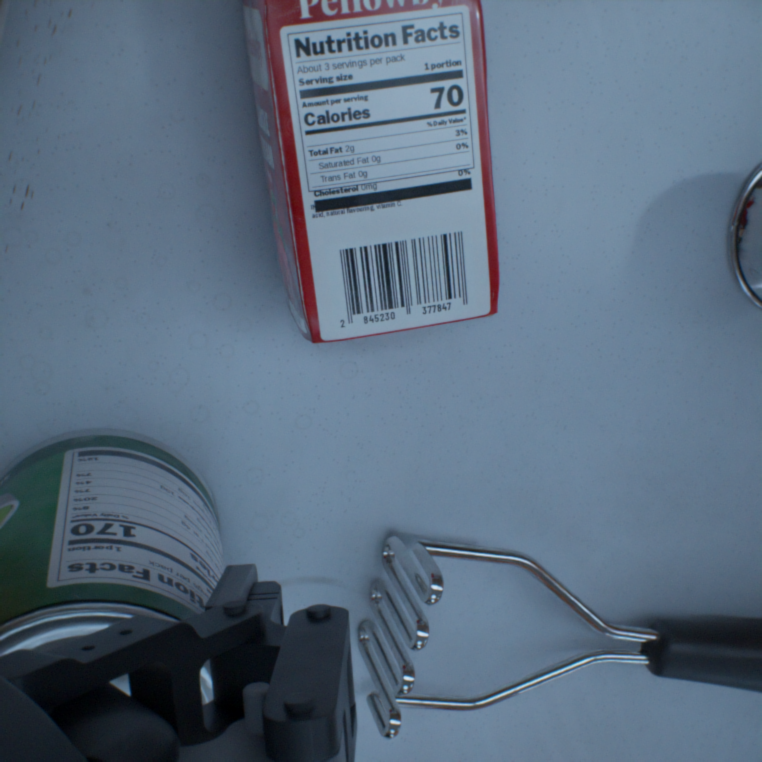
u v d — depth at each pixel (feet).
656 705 1.444
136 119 1.068
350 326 0.990
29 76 1.036
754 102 1.187
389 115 0.930
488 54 1.114
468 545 1.218
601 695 1.421
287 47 0.900
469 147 0.955
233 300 1.148
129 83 1.056
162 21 1.043
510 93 1.132
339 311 0.983
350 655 0.758
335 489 1.246
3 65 1.029
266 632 0.779
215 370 1.170
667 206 1.208
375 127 0.931
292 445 1.217
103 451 1.113
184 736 0.711
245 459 1.212
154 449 1.157
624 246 1.214
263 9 0.891
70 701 0.642
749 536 1.381
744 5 1.149
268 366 1.180
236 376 1.177
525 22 1.110
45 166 1.067
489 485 1.283
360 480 1.248
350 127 0.928
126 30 1.039
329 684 0.631
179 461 1.174
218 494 1.220
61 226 1.089
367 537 1.275
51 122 1.054
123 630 0.700
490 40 1.109
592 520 1.327
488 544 1.310
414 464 1.255
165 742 0.598
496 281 1.003
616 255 1.216
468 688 1.376
